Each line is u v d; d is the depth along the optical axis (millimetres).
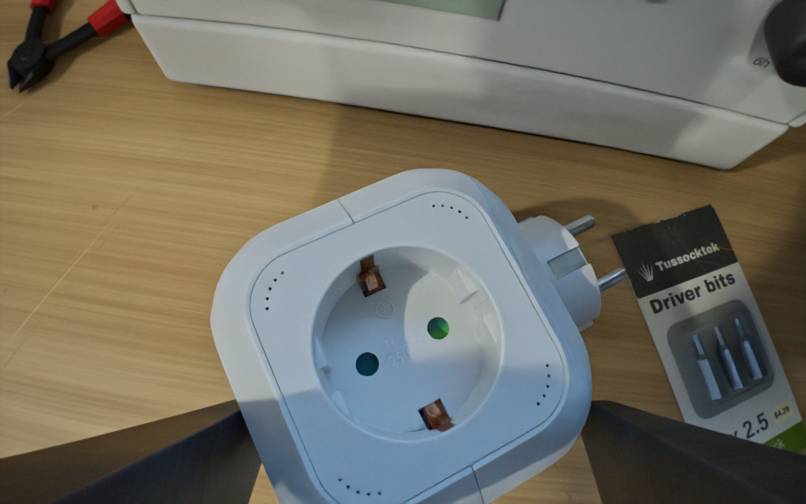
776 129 160
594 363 171
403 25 139
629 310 178
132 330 159
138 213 171
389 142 189
